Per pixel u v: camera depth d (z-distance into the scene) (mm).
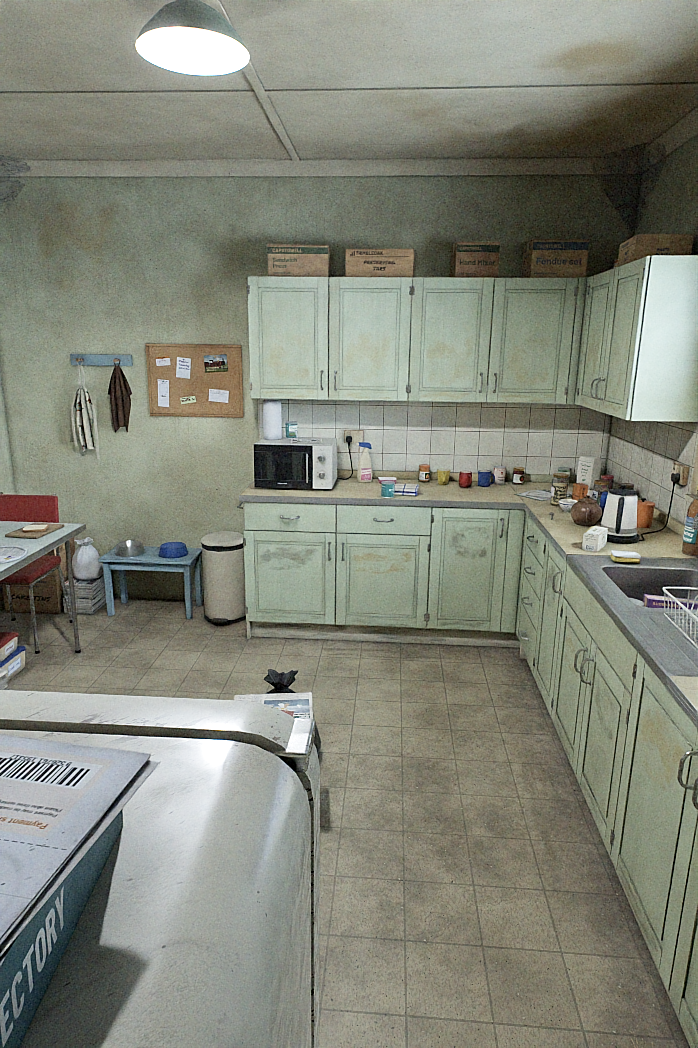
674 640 1962
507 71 2561
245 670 3623
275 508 3771
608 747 2215
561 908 2114
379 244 3931
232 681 3503
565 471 4086
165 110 3031
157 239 4014
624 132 3265
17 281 4138
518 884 2204
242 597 4245
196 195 3935
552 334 3689
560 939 2004
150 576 4589
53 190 3986
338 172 3836
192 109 3013
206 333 4136
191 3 1693
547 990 1846
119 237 4027
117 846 358
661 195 3446
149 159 3834
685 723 1652
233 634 4072
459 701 3333
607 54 2410
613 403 3107
